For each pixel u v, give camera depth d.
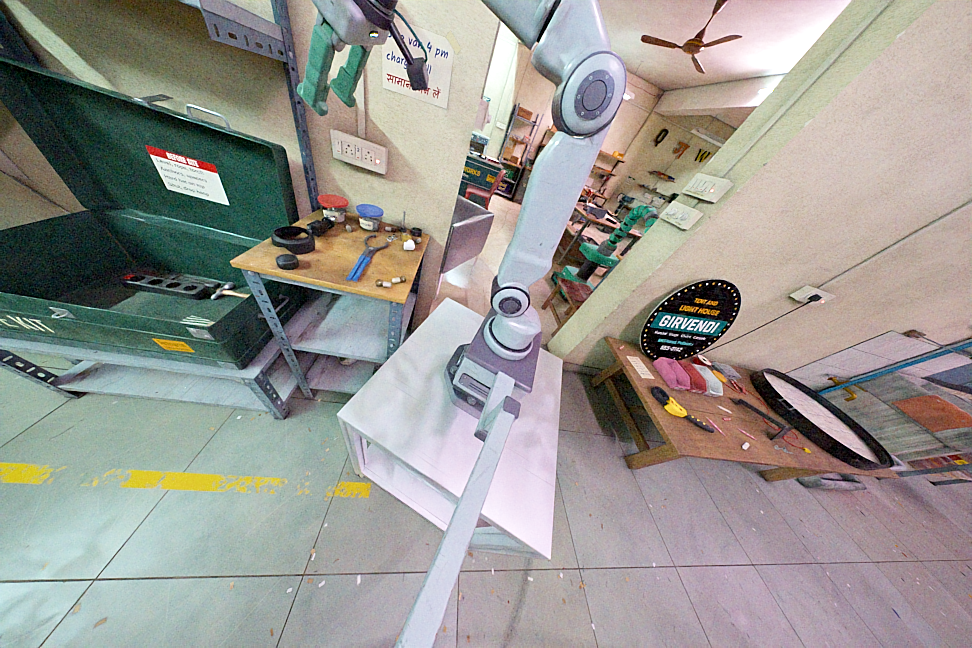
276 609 0.662
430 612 0.163
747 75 3.214
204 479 0.803
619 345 1.403
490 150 5.361
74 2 0.567
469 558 0.857
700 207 0.981
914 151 0.774
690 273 1.132
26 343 0.646
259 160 0.735
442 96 0.682
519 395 0.465
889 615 1.156
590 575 0.924
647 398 1.122
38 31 0.600
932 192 0.864
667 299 1.186
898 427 1.630
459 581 0.807
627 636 0.831
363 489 0.909
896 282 1.164
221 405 0.905
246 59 0.633
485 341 0.498
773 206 0.903
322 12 0.221
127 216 0.793
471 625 0.745
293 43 0.604
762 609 1.014
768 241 1.009
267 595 0.674
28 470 0.708
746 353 1.612
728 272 1.127
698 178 0.981
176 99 0.692
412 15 0.579
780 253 1.051
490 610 0.780
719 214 0.927
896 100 0.685
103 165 0.737
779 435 1.167
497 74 4.538
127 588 0.619
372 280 0.647
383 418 0.508
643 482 1.285
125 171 0.749
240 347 0.723
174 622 0.604
